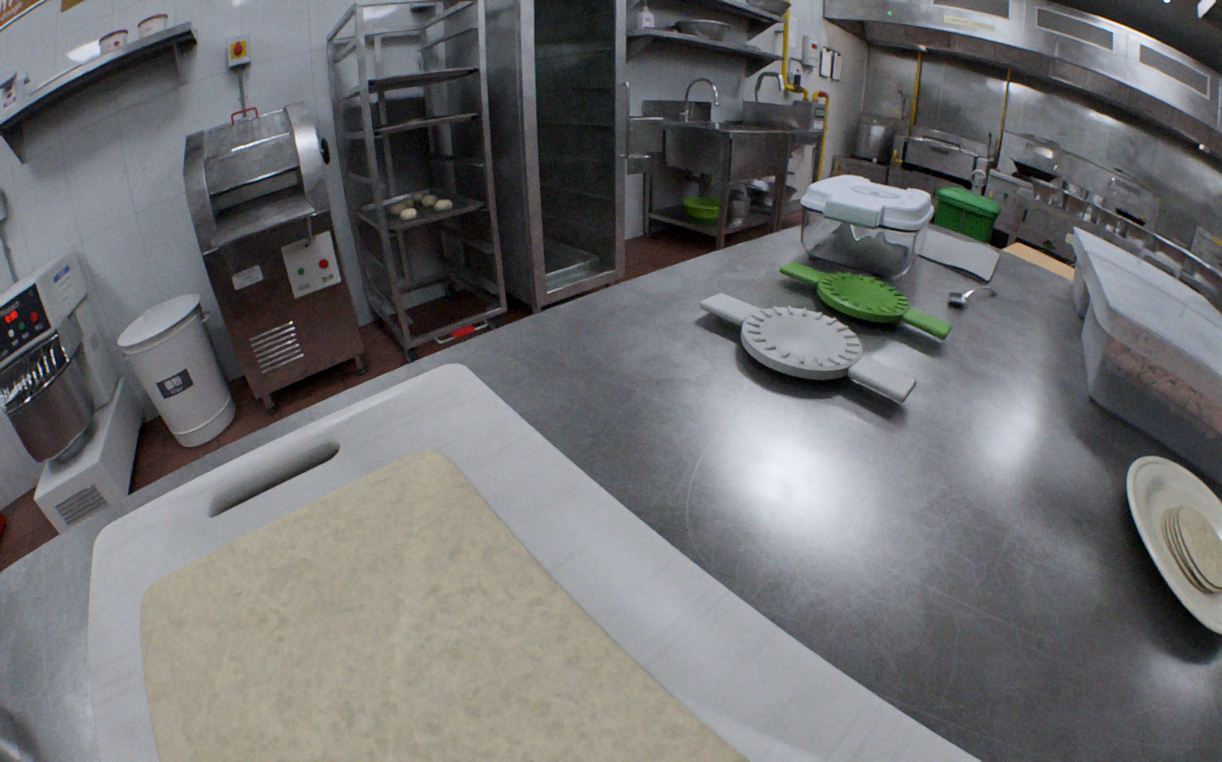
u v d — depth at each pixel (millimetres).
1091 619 142
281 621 142
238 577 154
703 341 380
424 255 2210
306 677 125
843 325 371
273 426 280
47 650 84
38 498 646
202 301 1484
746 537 220
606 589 176
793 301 450
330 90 1516
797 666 144
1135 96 2024
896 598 182
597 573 182
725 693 137
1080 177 2987
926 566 194
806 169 4410
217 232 1098
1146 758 61
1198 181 1839
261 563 163
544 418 297
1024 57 2836
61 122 653
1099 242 488
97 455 862
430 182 2058
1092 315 362
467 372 305
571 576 180
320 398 1616
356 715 117
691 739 121
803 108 2892
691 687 140
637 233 3183
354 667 133
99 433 947
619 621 163
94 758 57
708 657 150
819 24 3543
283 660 128
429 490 212
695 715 131
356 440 245
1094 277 331
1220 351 191
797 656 147
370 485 212
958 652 152
